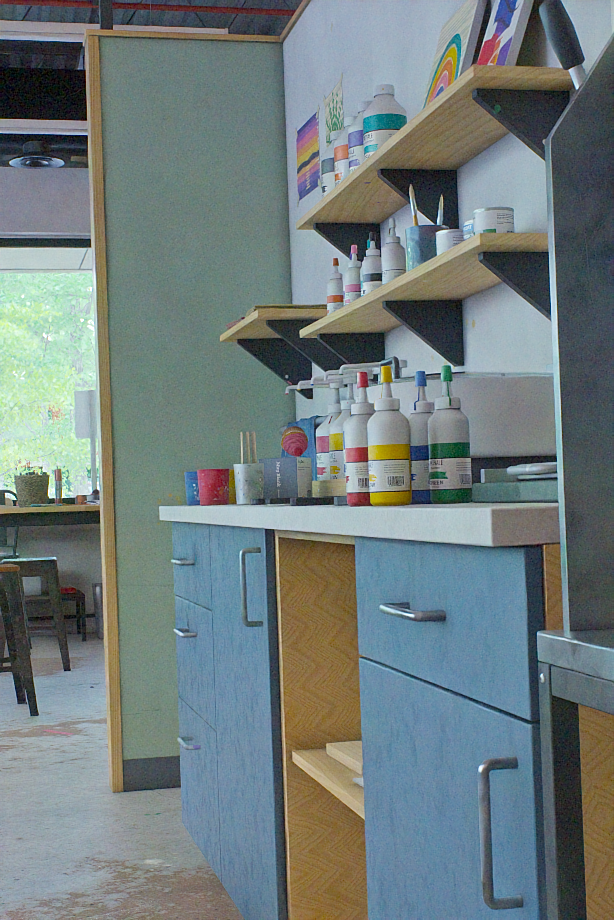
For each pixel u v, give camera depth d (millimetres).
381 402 1758
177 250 4613
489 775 1397
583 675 1087
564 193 1167
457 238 2727
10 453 26919
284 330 3953
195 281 4623
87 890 3391
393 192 3282
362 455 1816
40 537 9978
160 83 4616
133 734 4537
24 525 6515
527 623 1292
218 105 4656
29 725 5944
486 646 1395
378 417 1753
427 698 1585
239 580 2710
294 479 3356
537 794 1289
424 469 1832
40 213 10041
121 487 4551
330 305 3609
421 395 1854
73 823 4103
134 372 4571
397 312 3034
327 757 2367
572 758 1152
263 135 4686
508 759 1322
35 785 4676
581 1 2429
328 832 2452
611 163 1177
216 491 3179
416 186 3051
